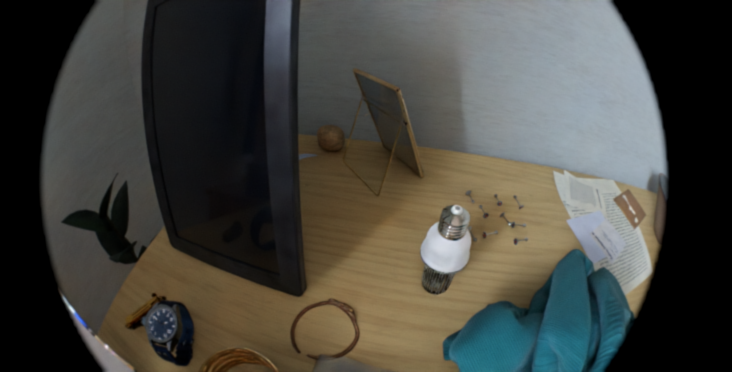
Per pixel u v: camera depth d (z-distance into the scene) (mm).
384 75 493
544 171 452
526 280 286
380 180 450
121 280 669
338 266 327
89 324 437
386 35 446
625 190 387
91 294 501
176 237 327
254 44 202
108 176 625
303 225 381
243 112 227
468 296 282
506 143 500
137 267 311
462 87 465
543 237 334
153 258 328
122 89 622
